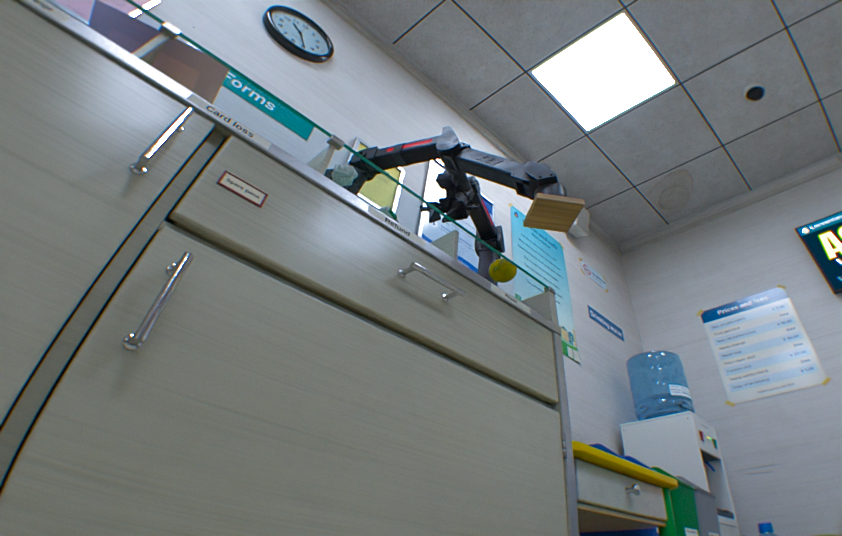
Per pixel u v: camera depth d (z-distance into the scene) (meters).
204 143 0.573
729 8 2.074
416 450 0.561
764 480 2.060
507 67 2.473
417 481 0.539
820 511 1.808
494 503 0.609
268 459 0.429
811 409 2.095
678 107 2.577
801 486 1.930
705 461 1.942
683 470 1.811
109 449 0.340
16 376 0.316
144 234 0.464
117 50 0.508
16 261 0.350
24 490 0.284
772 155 2.779
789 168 2.846
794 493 1.933
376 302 0.633
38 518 0.281
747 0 2.026
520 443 0.710
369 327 0.602
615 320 2.839
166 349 0.411
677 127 2.690
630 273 3.389
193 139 0.541
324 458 0.471
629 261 3.460
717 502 1.880
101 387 0.357
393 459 0.531
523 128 2.794
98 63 0.488
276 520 0.405
